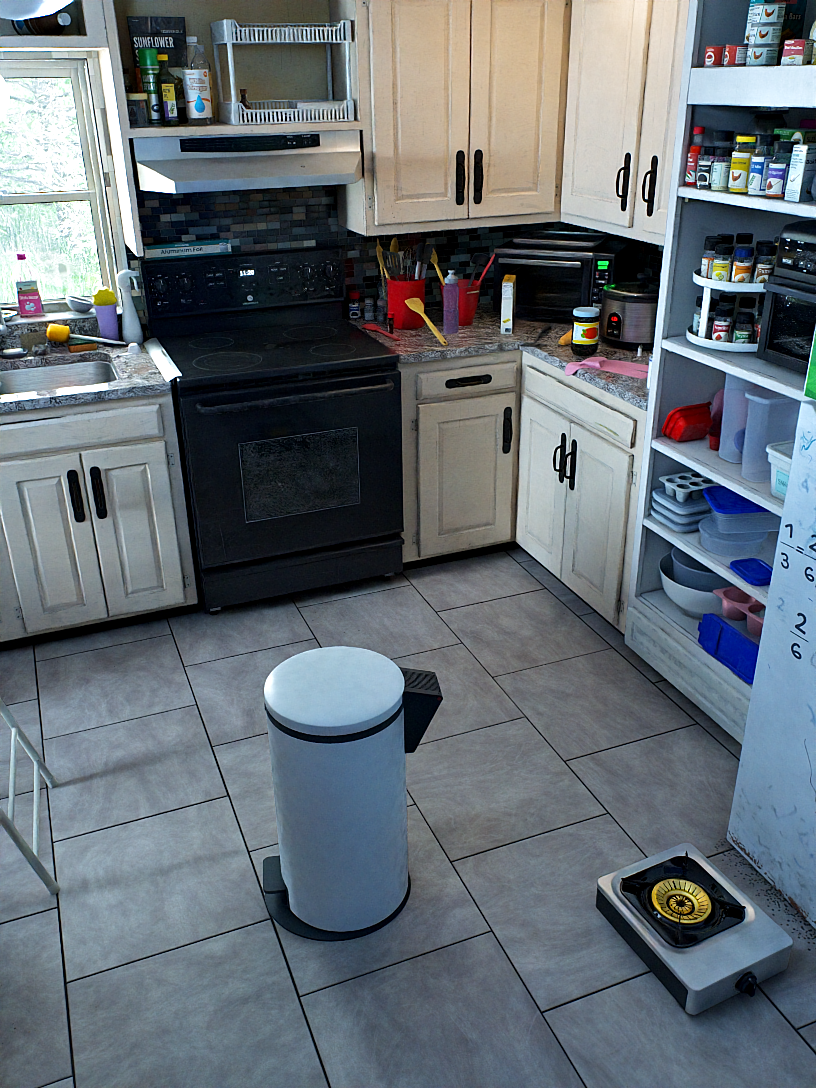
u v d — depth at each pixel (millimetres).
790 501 1976
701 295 2722
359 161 3268
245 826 2533
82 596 3278
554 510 3487
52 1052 1958
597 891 2230
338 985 2087
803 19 2360
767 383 2360
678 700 3007
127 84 3249
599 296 3464
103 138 3299
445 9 3219
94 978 2116
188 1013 2032
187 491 3320
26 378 3386
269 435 3224
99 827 2539
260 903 2297
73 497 3119
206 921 2251
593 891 2314
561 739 2840
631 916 2130
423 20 3206
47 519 3120
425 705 2079
